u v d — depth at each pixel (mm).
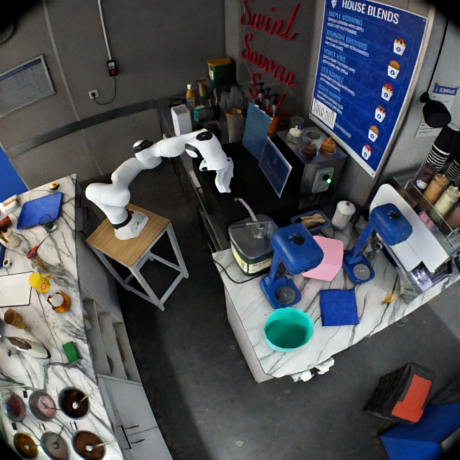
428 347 1823
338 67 1068
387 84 856
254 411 1646
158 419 1595
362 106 1056
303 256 857
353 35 862
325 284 1271
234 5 1635
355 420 1538
